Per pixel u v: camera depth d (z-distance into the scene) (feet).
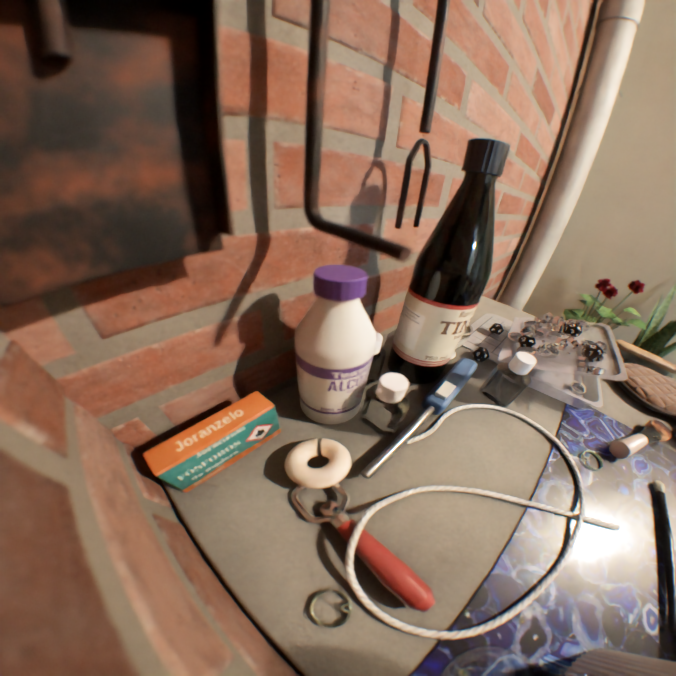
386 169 0.679
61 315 0.356
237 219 0.498
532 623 0.310
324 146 0.513
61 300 0.345
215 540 0.491
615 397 0.954
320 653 0.293
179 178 0.312
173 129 0.262
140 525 0.346
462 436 0.808
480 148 0.496
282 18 0.264
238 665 0.203
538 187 2.002
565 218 2.028
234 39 0.256
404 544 0.511
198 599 0.300
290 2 0.245
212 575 0.419
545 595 0.360
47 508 0.189
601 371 0.745
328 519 0.548
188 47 0.196
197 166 0.317
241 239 0.530
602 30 0.867
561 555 0.437
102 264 0.307
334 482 0.597
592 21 0.924
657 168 1.367
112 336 0.446
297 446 0.706
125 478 0.436
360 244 0.440
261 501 0.597
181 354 0.587
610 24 0.797
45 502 0.193
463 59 0.558
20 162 0.171
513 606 0.348
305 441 0.727
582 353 0.864
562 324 1.137
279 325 0.775
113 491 0.352
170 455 0.516
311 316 0.603
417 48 0.446
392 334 1.340
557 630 0.285
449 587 0.412
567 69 1.092
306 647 0.302
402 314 0.913
